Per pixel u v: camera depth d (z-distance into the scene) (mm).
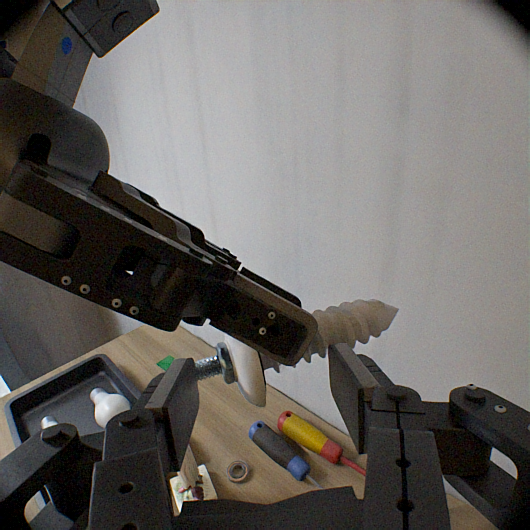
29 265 75
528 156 200
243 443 453
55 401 532
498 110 202
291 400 521
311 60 286
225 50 351
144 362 628
